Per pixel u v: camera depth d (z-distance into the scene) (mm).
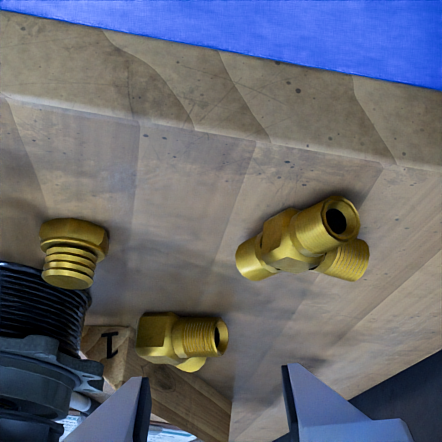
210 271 462
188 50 326
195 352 533
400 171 326
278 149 320
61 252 406
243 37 338
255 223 391
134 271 476
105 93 313
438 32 356
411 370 673
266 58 337
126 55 320
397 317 505
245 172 341
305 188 349
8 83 308
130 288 507
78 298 514
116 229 417
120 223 409
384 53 347
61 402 492
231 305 518
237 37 338
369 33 350
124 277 488
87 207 394
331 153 321
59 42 318
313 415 206
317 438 187
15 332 470
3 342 457
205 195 367
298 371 238
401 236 387
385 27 352
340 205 350
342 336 558
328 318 522
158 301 527
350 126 325
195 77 322
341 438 187
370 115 329
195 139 319
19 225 426
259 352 623
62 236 405
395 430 188
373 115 329
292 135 320
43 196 387
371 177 334
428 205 352
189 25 336
